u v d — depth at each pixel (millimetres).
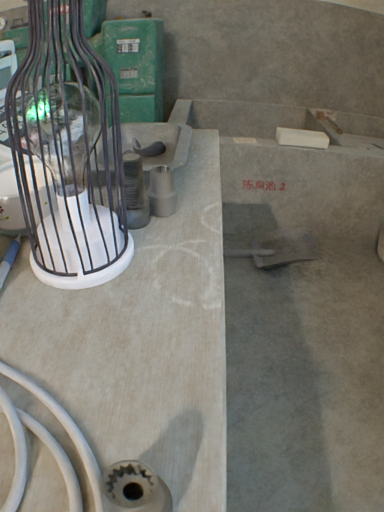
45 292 267
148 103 1747
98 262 280
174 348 229
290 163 1593
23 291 266
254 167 1615
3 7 1873
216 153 505
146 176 399
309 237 1664
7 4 1864
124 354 223
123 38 1574
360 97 2182
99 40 1613
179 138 465
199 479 157
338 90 2172
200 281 283
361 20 1877
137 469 126
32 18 198
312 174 1616
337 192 1658
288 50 2053
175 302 264
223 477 158
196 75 2186
